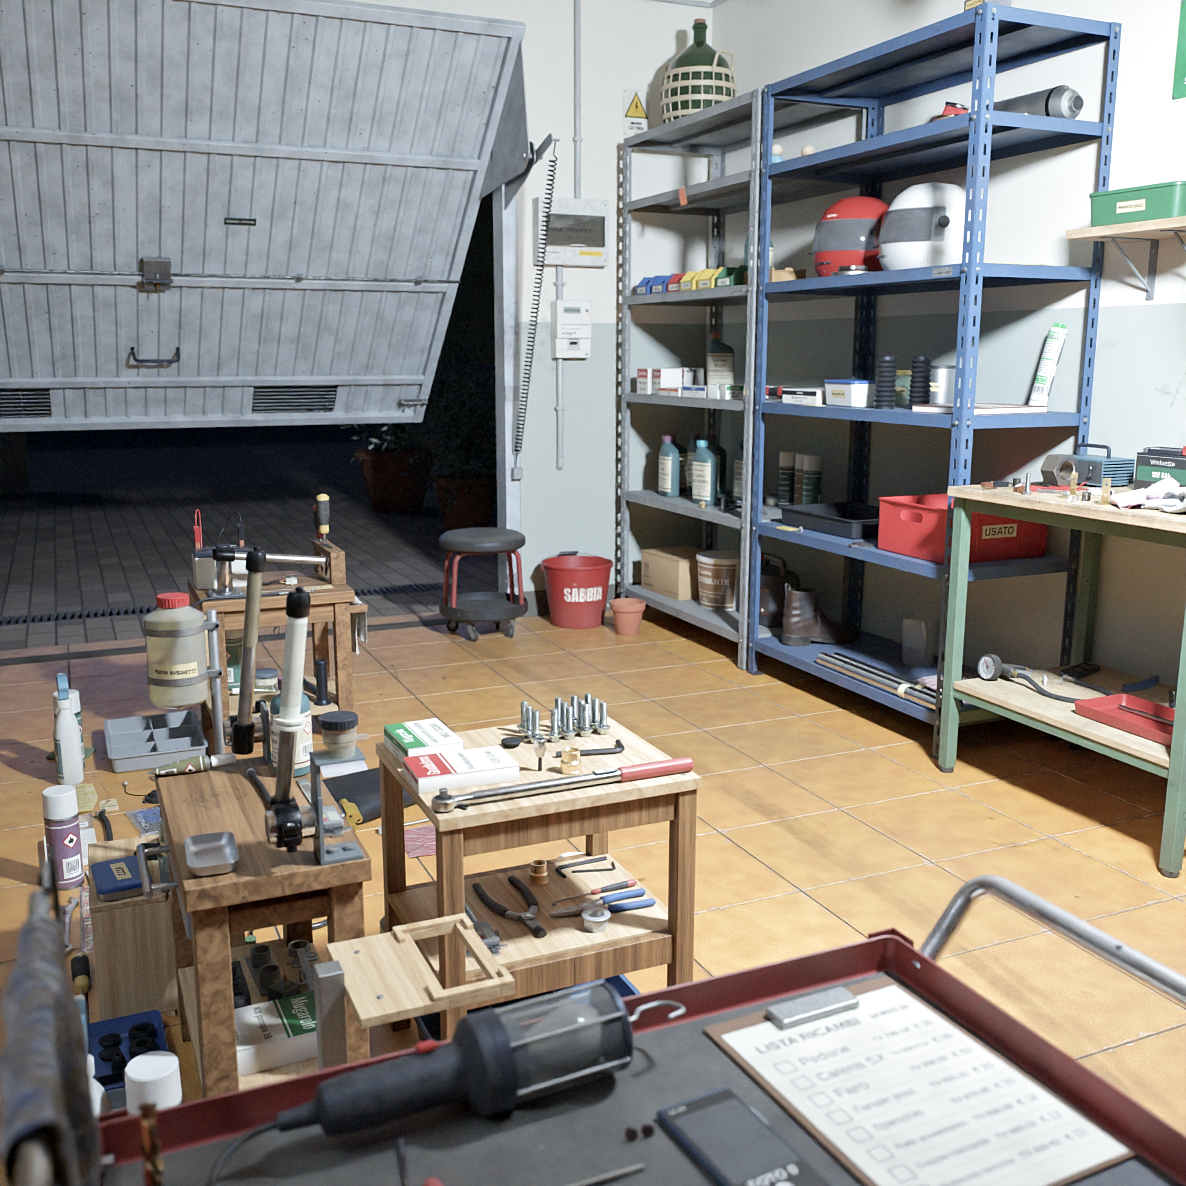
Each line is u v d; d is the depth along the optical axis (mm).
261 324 5022
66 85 3925
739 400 4034
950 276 3014
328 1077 975
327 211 4649
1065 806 2868
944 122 2990
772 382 4599
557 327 4681
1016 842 2656
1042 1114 966
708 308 5000
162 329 4884
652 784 1666
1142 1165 912
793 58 4304
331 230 4730
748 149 4624
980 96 2863
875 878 2473
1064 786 3001
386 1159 918
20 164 4109
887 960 1206
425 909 1811
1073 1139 935
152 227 4476
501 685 3913
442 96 4371
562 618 4717
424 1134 948
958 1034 1080
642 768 1679
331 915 1531
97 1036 1879
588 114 4652
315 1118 910
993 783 3022
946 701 3068
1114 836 2689
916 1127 950
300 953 1863
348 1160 917
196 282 4709
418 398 5668
